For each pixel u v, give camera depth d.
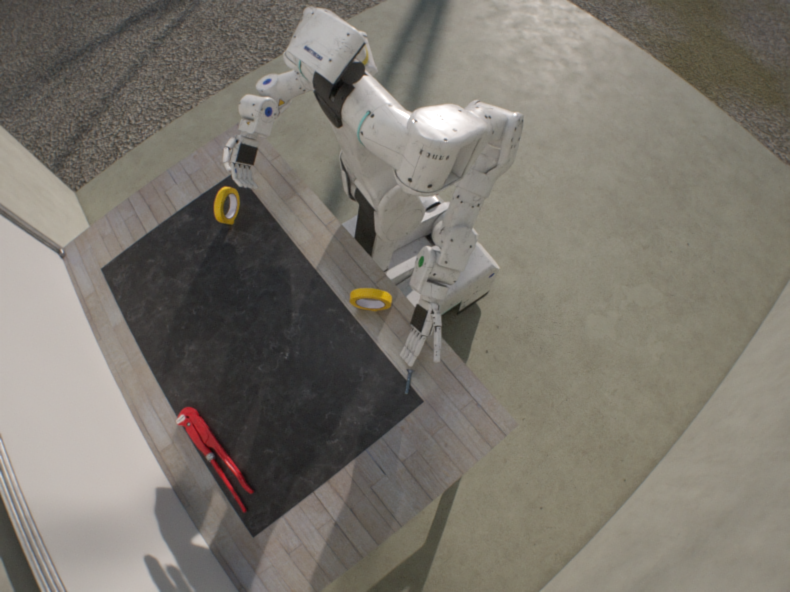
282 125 2.375
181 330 1.201
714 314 1.918
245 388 1.139
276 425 1.103
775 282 1.970
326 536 1.004
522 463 1.713
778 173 2.229
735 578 0.807
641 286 1.978
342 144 0.963
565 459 1.712
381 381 1.140
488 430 1.090
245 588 0.957
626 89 2.452
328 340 1.183
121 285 1.258
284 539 1.002
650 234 2.078
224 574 0.960
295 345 1.180
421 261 1.045
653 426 1.744
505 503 1.658
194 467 1.066
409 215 1.179
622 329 1.905
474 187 0.970
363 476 1.056
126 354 1.179
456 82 2.468
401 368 1.153
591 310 1.941
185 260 1.283
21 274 0.980
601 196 2.162
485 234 2.091
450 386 1.133
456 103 2.404
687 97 2.440
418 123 0.696
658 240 2.066
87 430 0.864
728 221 2.104
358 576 1.569
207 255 1.286
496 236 2.086
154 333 1.200
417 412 1.111
